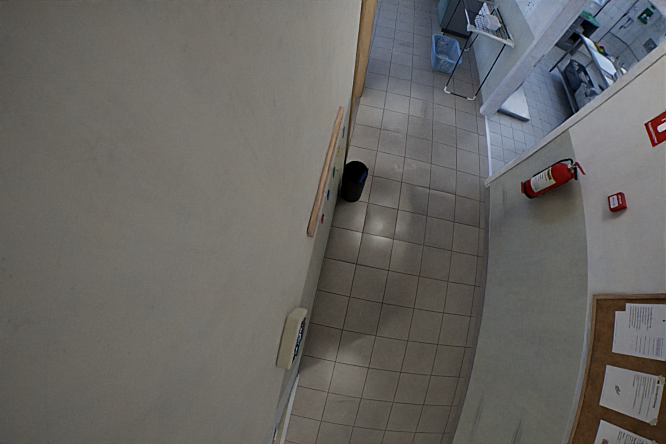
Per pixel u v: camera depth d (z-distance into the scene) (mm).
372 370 1844
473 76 2787
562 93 2840
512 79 1960
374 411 1736
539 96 2767
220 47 125
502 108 2544
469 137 2487
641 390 439
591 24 2523
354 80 1163
